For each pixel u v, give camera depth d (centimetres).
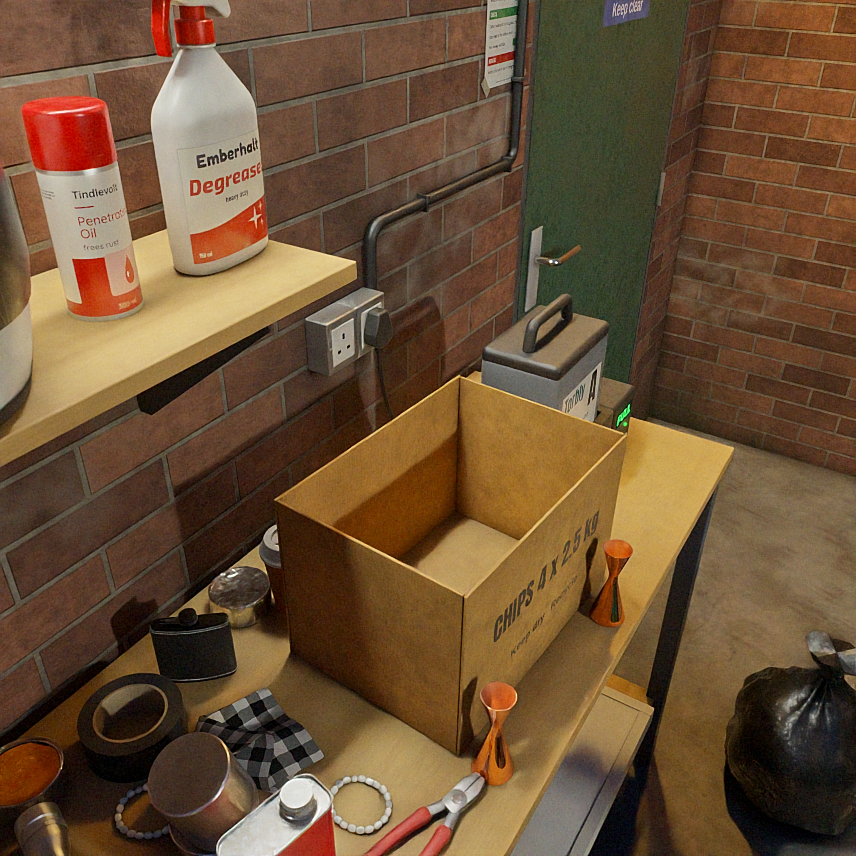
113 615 104.5
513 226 171.9
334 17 107.2
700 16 238.3
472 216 155.3
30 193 78.4
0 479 84.7
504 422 119.7
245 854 72.2
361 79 115.6
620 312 256.1
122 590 104.6
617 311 253.1
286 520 95.4
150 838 86.0
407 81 125.1
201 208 77.8
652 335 298.9
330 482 102.8
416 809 89.6
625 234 237.7
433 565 123.2
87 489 94.9
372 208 126.9
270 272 82.6
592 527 108.7
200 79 74.1
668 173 256.7
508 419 119.0
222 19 91.9
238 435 115.3
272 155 104.9
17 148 76.1
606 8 179.9
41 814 83.8
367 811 89.4
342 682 103.8
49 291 77.7
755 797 178.8
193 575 115.8
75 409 60.6
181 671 102.4
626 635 111.8
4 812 86.0
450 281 155.4
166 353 67.2
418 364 154.1
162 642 99.8
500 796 91.1
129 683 97.6
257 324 75.1
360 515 111.1
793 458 306.7
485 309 172.1
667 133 244.2
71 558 95.9
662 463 147.1
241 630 111.5
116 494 99.0
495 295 174.3
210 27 73.7
